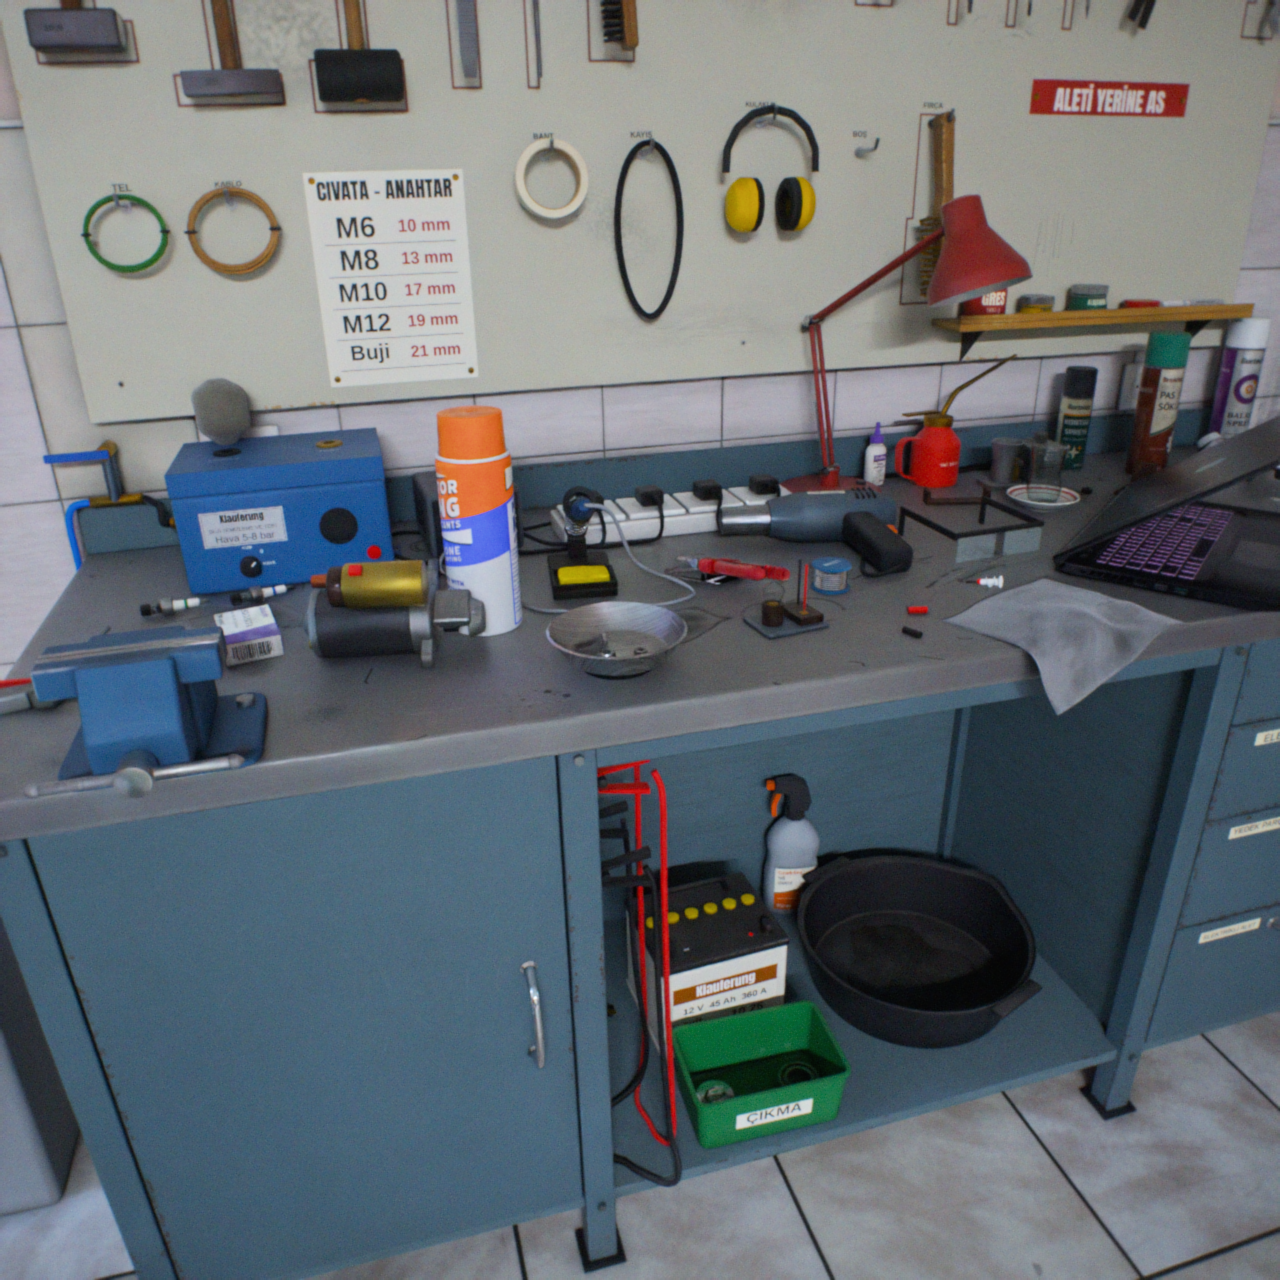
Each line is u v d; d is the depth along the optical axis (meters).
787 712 1.012
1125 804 1.437
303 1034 1.056
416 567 1.007
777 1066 1.481
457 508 1.062
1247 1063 1.619
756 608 1.182
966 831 1.867
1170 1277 1.298
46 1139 1.398
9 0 1.131
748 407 1.619
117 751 0.784
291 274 1.331
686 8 1.332
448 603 1.059
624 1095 1.432
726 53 1.368
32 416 1.341
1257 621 1.145
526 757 0.949
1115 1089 1.518
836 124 1.446
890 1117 1.405
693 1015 1.484
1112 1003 1.517
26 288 1.280
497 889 1.050
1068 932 1.603
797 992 1.624
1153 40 1.523
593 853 1.065
